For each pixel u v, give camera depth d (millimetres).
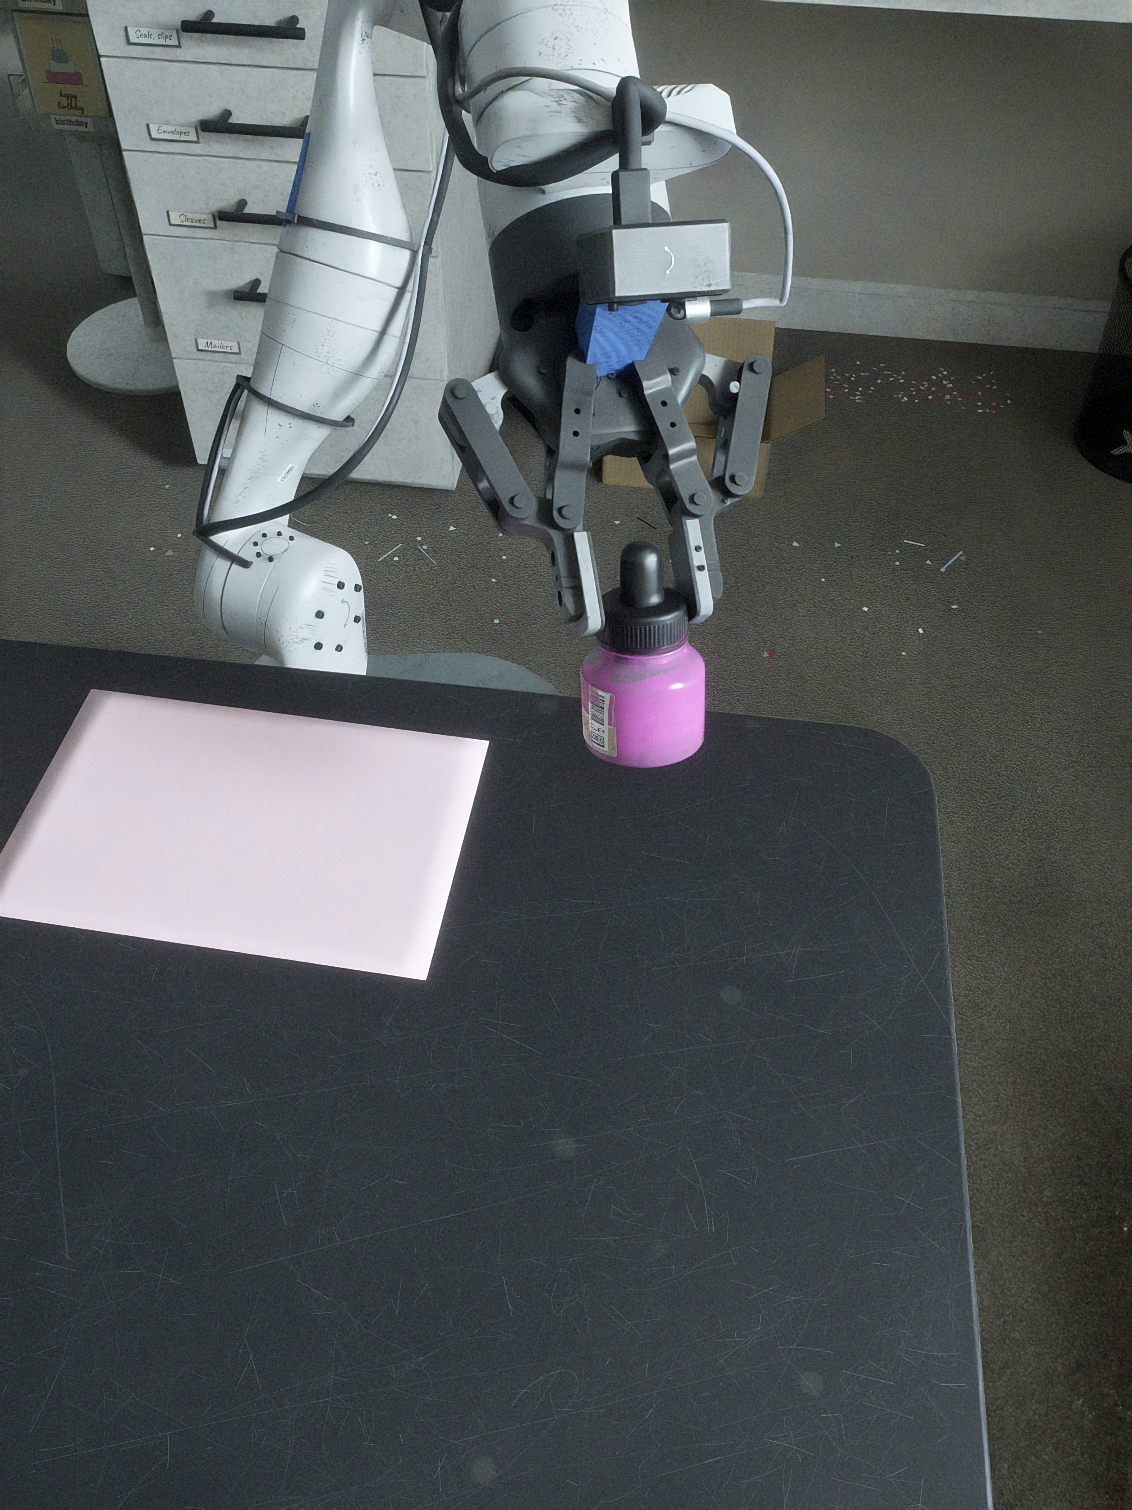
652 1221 493
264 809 619
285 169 1556
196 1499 430
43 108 1835
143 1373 455
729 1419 448
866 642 1759
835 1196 500
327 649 924
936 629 1777
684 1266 482
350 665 966
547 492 514
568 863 601
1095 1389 1146
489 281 2017
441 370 1740
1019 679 1717
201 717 657
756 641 1758
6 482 1962
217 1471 436
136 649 1733
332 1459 438
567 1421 447
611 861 602
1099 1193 1263
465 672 1296
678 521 513
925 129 2001
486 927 578
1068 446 2054
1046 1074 1344
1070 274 2145
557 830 614
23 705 662
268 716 658
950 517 1935
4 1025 543
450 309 1727
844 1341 465
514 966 565
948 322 2222
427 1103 523
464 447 507
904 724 1662
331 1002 552
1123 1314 1189
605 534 1900
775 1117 521
